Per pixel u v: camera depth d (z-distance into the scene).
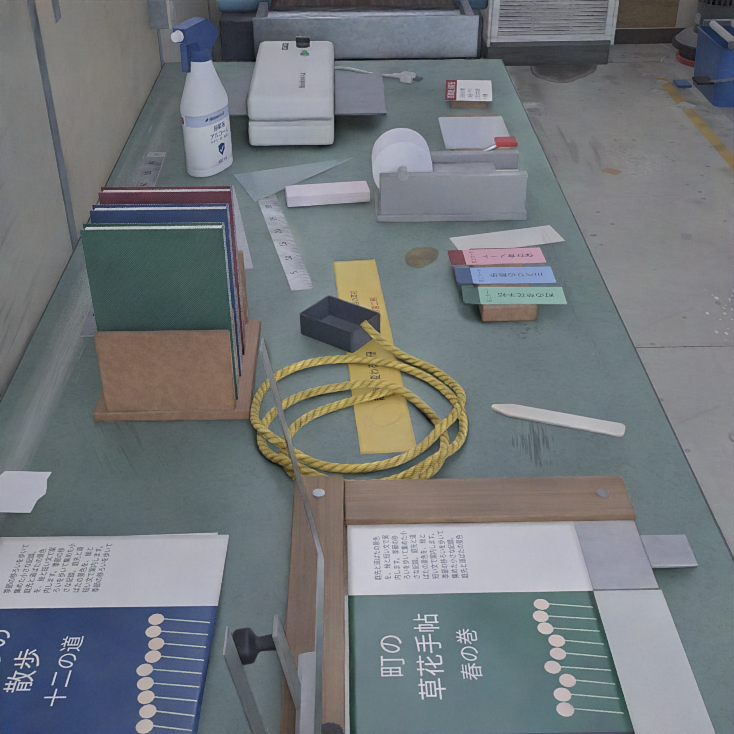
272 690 0.821
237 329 1.150
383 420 1.129
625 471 1.053
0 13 1.214
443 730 0.764
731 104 4.418
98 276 1.056
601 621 0.854
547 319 1.315
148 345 1.078
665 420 1.128
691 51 4.860
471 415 1.137
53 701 0.797
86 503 1.014
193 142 1.681
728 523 2.185
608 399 1.163
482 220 1.567
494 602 0.872
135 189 1.121
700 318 2.914
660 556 0.919
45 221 1.373
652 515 0.996
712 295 3.027
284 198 1.642
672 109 4.413
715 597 0.905
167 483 1.040
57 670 0.822
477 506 0.968
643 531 0.977
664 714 0.777
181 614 0.872
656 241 3.333
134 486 1.036
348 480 1.002
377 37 2.301
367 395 1.154
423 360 1.233
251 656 0.685
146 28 2.102
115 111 1.803
